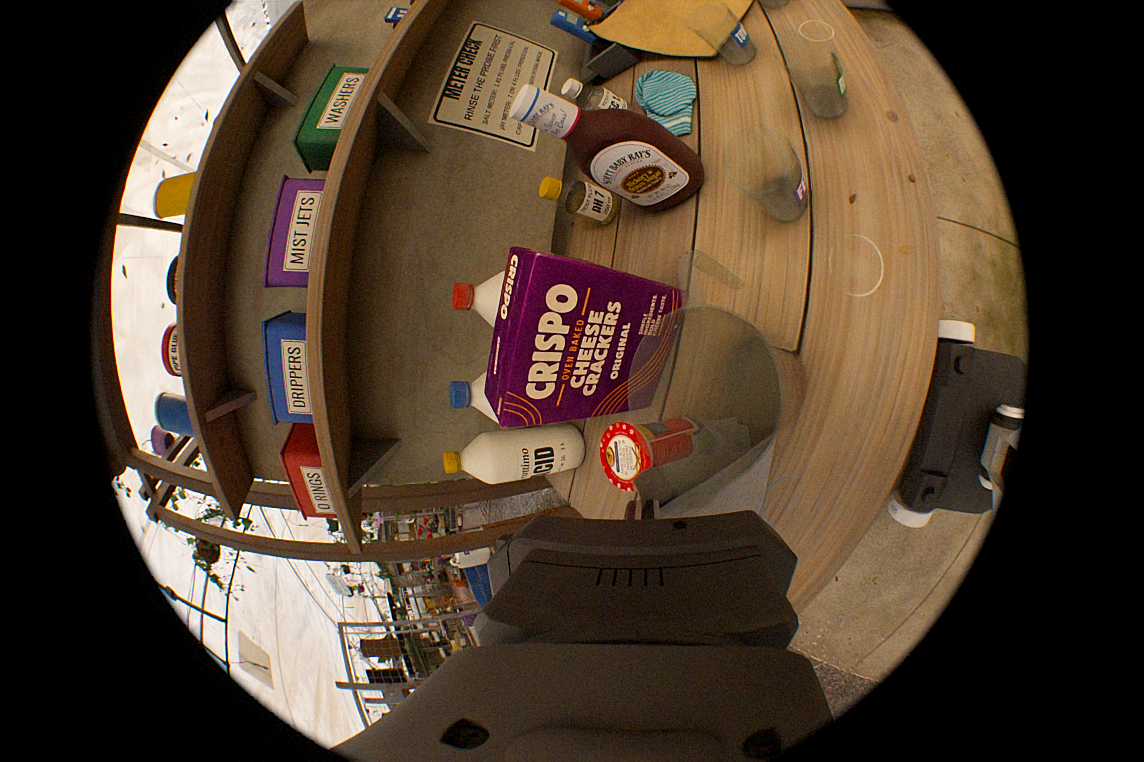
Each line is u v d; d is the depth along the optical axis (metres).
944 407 0.224
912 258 0.103
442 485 0.634
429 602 9.387
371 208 0.357
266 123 0.196
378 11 0.207
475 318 0.491
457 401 0.327
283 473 0.329
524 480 0.729
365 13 0.195
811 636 0.377
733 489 0.204
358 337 0.390
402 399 0.447
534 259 0.211
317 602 2.162
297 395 0.247
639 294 0.277
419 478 0.487
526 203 0.491
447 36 0.309
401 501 0.548
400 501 0.547
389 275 0.398
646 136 0.235
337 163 0.195
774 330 0.236
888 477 0.111
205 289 0.178
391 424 0.443
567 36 0.423
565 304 0.238
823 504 0.163
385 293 0.401
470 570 1.756
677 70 0.304
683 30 0.250
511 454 0.409
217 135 0.097
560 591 0.059
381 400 0.427
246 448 0.281
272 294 0.293
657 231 0.370
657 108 0.330
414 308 0.431
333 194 0.203
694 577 0.057
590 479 0.467
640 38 0.308
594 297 0.250
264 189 0.241
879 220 0.128
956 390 0.189
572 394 0.282
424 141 0.352
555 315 0.238
